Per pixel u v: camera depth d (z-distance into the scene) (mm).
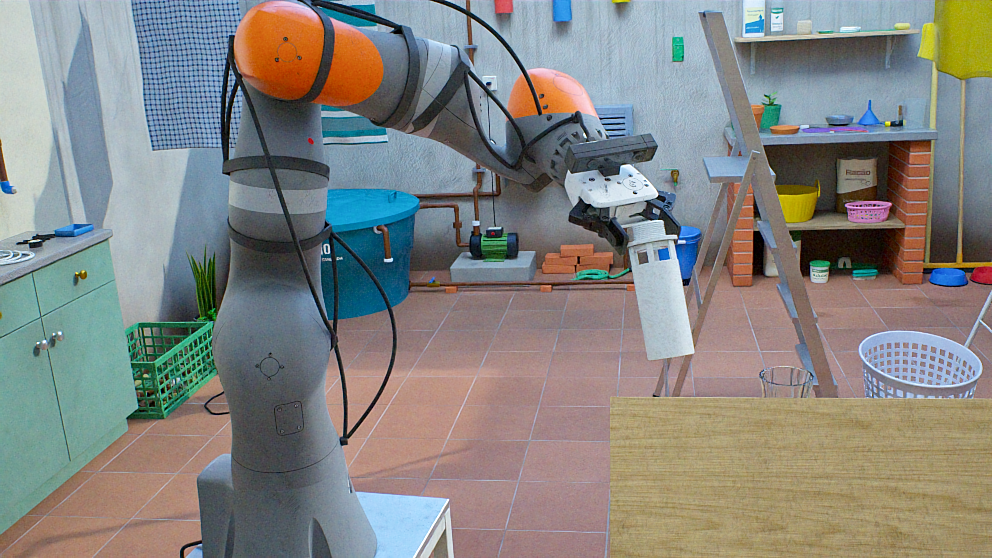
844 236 5222
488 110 5201
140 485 3152
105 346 3359
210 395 3900
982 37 3418
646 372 3873
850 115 5037
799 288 2961
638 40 5091
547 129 1299
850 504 893
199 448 3408
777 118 4977
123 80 4089
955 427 898
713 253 5356
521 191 5423
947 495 882
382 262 4797
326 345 1342
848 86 4997
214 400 3845
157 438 3513
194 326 4101
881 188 5119
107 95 3966
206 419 3661
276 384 1273
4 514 2902
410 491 3007
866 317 4375
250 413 1290
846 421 915
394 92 1252
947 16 3436
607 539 2669
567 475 3051
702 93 5119
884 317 4361
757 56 5023
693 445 931
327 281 4717
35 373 2972
